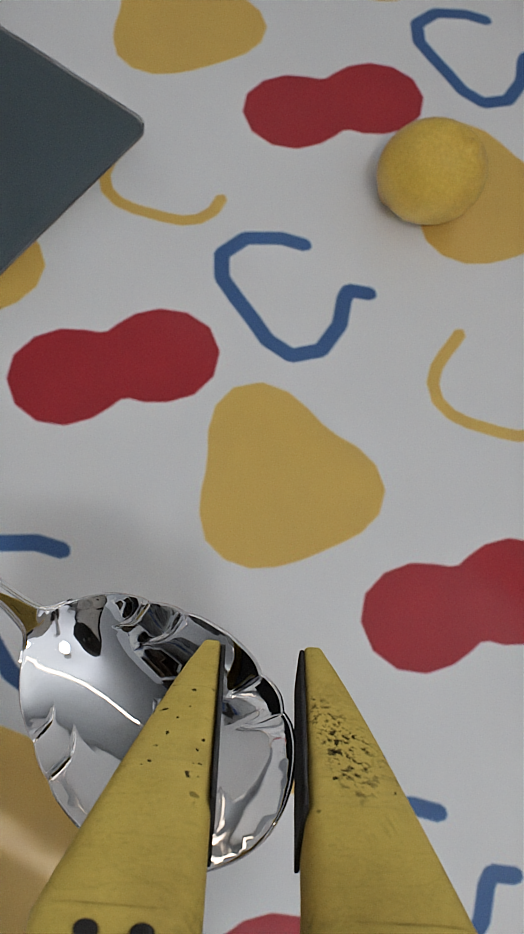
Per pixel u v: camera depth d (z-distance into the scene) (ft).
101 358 2.136
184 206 2.277
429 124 2.132
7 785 1.834
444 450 2.121
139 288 2.198
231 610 1.975
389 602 2.003
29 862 1.791
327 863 0.724
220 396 2.125
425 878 0.714
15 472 2.038
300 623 1.976
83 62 2.397
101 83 2.379
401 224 2.302
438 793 1.884
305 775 0.797
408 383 2.167
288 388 2.143
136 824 0.740
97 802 0.761
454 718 1.934
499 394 2.174
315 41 2.470
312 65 2.442
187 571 1.995
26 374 2.111
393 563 2.030
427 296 2.243
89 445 2.068
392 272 2.257
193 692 0.863
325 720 0.845
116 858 0.712
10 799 1.826
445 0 2.551
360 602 1.999
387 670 1.957
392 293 2.239
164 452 2.075
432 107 2.426
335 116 2.394
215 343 2.166
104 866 0.706
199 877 0.714
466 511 2.079
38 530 2.001
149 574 1.988
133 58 2.411
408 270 2.262
